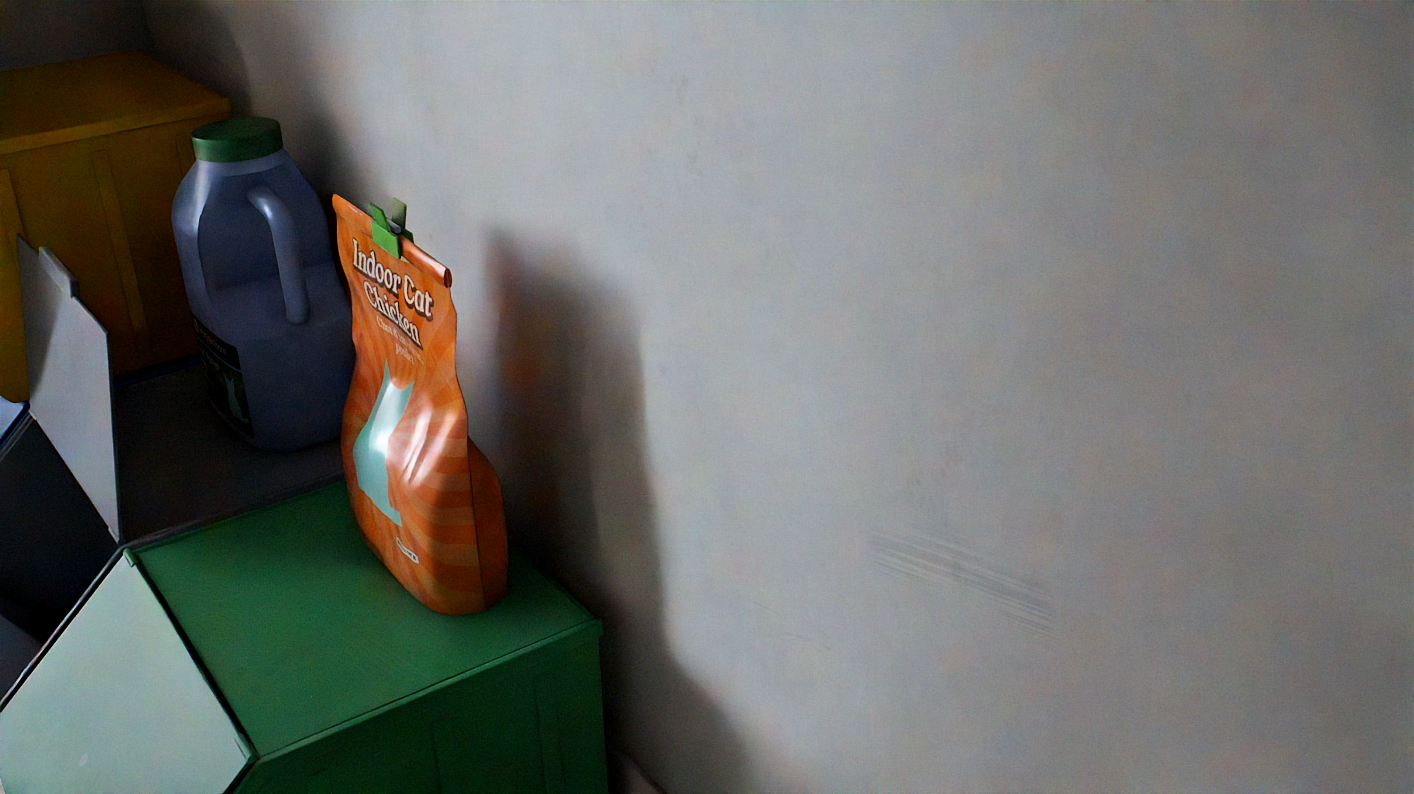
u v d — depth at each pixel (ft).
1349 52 1.712
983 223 2.304
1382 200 1.732
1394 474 1.825
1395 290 1.752
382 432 3.847
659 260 3.172
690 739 3.747
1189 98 1.915
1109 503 2.253
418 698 3.487
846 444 2.790
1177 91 1.928
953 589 2.644
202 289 4.619
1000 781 2.696
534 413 3.964
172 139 5.078
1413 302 1.737
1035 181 2.186
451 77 3.780
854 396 2.724
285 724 3.422
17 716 4.034
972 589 2.598
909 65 2.339
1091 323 2.175
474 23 3.580
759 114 2.713
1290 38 1.770
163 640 3.778
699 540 3.393
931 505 2.626
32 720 3.972
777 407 2.953
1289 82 1.788
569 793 3.916
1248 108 1.846
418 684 3.538
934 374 2.512
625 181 3.195
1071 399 2.256
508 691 3.664
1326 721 2.027
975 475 2.500
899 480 2.684
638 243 3.226
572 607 3.808
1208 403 2.037
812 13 2.502
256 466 4.619
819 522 2.948
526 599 3.853
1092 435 2.241
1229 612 2.116
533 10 3.314
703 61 2.814
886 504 2.739
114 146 4.974
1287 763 2.108
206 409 5.023
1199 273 1.984
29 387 4.996
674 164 3.008
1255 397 1.967
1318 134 1.776
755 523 3.159
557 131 3.387
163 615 3.842
